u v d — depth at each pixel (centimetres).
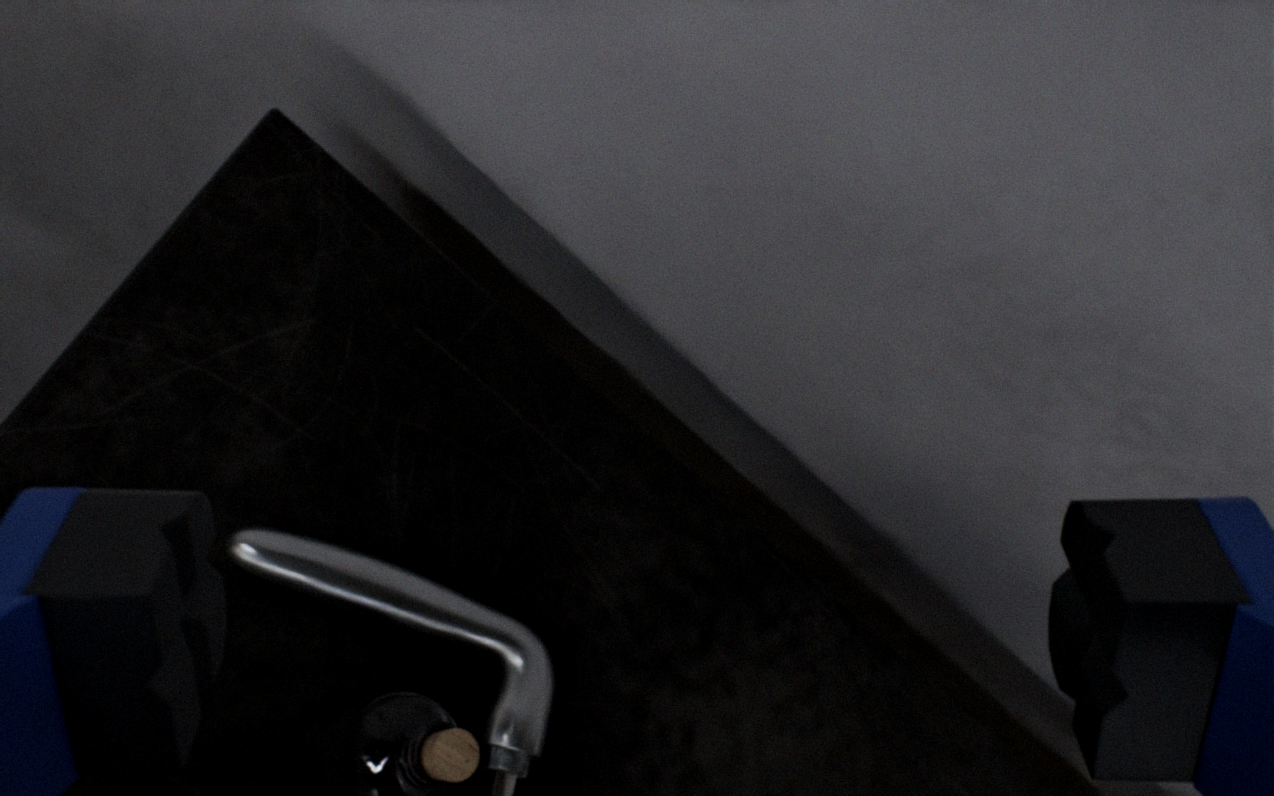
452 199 67.0
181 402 53.9
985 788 69.9
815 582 67.1
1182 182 47.2
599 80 56.3
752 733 63.8
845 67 50.1
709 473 75.2
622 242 63.6
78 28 70.6
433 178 66.5
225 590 53.5
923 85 49.1
